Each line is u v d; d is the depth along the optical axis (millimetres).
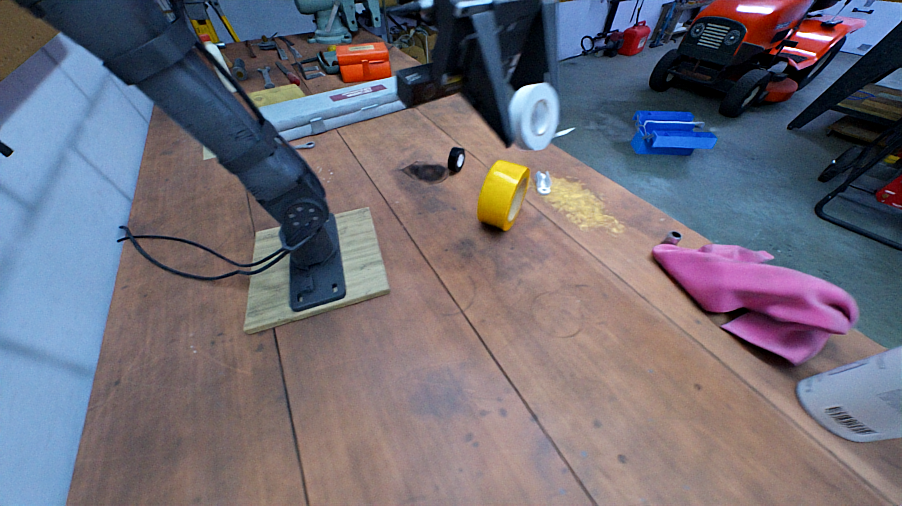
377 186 615
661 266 467
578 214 549
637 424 322
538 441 313
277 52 1248
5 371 293
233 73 1010
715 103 2951
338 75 1058
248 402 341
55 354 343
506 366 365
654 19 4297
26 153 422
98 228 489
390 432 320
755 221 1815
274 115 723
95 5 196
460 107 869
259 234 504
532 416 328
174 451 311
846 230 1756
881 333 1327
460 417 329
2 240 342
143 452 310
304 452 309
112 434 322
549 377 356
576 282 448
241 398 344
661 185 2067
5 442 271
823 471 294
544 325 402
